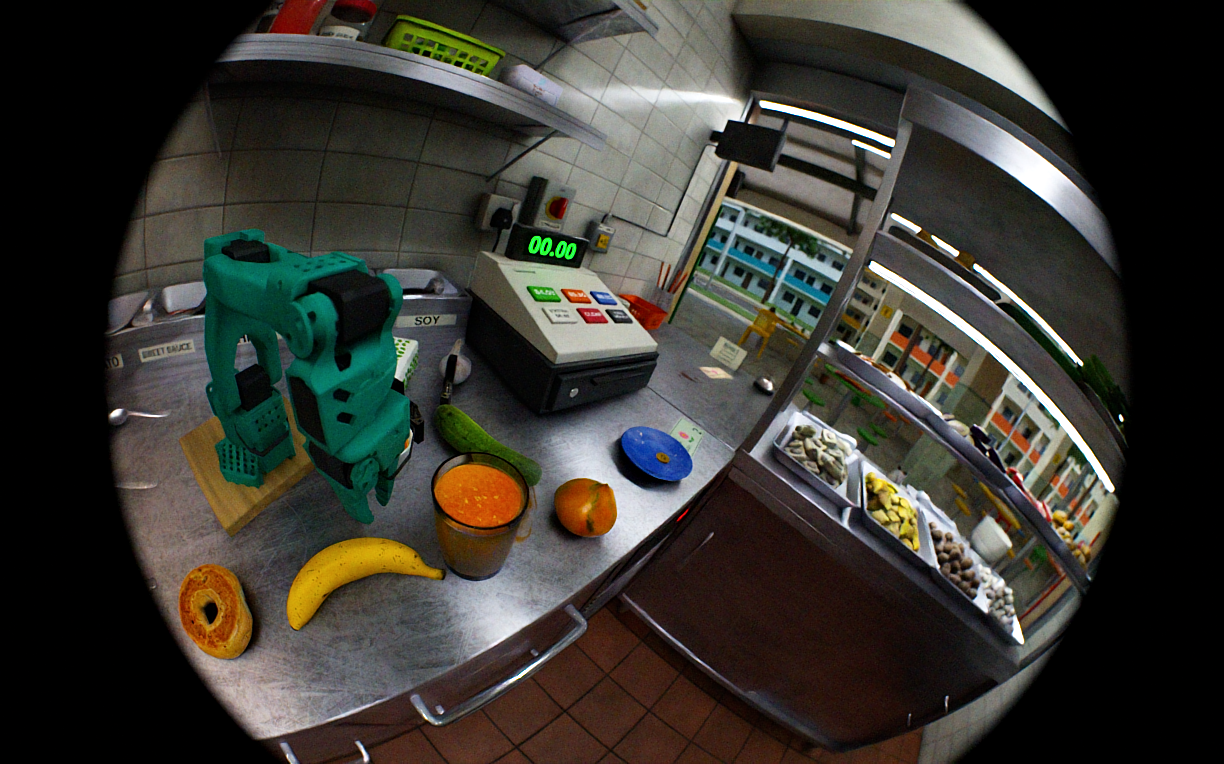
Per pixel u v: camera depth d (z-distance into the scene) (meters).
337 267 0.113
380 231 0.510
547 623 0.361
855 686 0.465
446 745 0.402
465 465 0.256
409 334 0.512
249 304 0.091
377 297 0.123
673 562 0.795
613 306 0.700
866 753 0.436
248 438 0.154
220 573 0.092
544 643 0.561
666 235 1.190
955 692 0.245
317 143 0.305
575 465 0.453
